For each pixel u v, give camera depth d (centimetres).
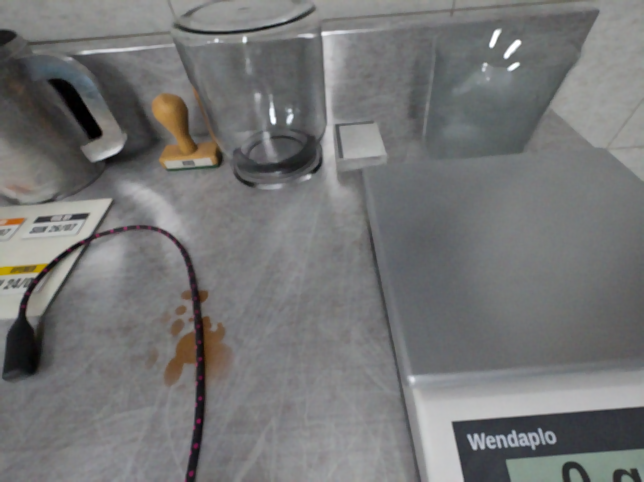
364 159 30.6
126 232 27.4
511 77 34.7
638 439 12.9
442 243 17.7
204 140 37.0
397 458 15.6
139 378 18.9
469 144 33.5
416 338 14.1
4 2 30.0
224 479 15.4
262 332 20.5
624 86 40.3
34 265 24.8
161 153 35.6
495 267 16.4
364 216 27.1
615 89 40.6
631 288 15.2
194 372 19.0
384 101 35.9
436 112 37.4
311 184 30.5
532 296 15.2
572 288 15.3
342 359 19.1
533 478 12.4
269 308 21.6
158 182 32.0
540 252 16.9
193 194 30.4
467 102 36.6
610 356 13.1
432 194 20.5
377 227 18.8
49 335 21.2
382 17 32.8
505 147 32.8
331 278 23.0
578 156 22.3
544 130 34.6
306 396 17.8
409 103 36.3
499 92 35.9
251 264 24.3
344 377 18.3
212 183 31.4
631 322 14.1
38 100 26.5
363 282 22.7
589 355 13.2
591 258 16.5
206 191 30.6
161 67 31.7
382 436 16.3
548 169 21.5
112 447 16.6
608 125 44.7
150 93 33.7
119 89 33.1
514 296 15.2
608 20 34.3
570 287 15.4
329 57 32.0
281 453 16.0
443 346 13.8
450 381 13.0
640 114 43.7
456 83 34.8
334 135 33.5
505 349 13.6
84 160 31.3
